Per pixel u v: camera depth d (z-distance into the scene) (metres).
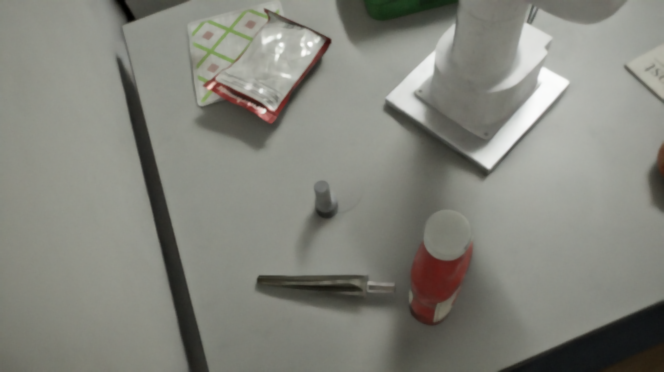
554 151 0.709
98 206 0.581
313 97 0.799
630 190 0.671
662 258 0.627
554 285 0.628
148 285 0.641
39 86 0.549
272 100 0.763
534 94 0.736
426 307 0.564
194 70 0.846
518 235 0.661
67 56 0.675
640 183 0.674
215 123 0.798
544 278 0.633
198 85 0.831
